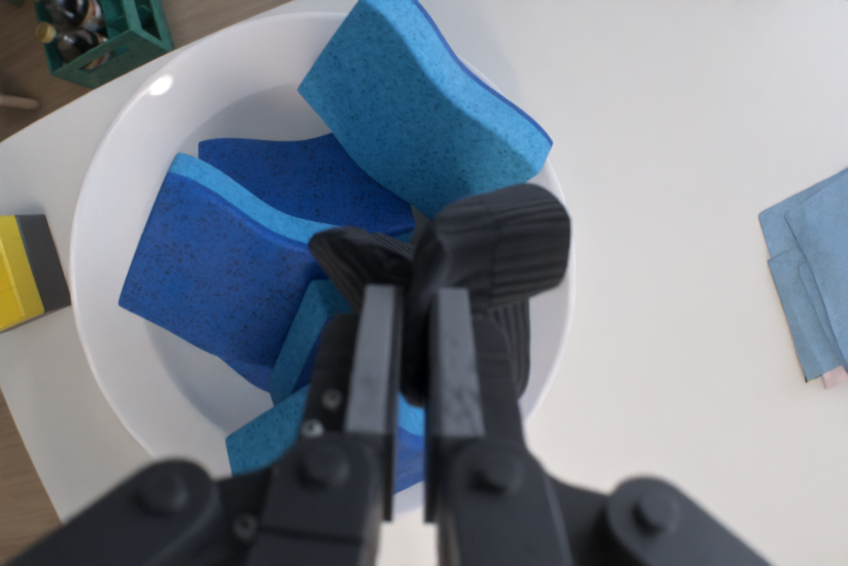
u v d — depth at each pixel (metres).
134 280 0.195
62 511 0.363
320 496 0.057
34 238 0.310
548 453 0.341
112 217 0.258
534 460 0.063
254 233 0.194
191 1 1.031
